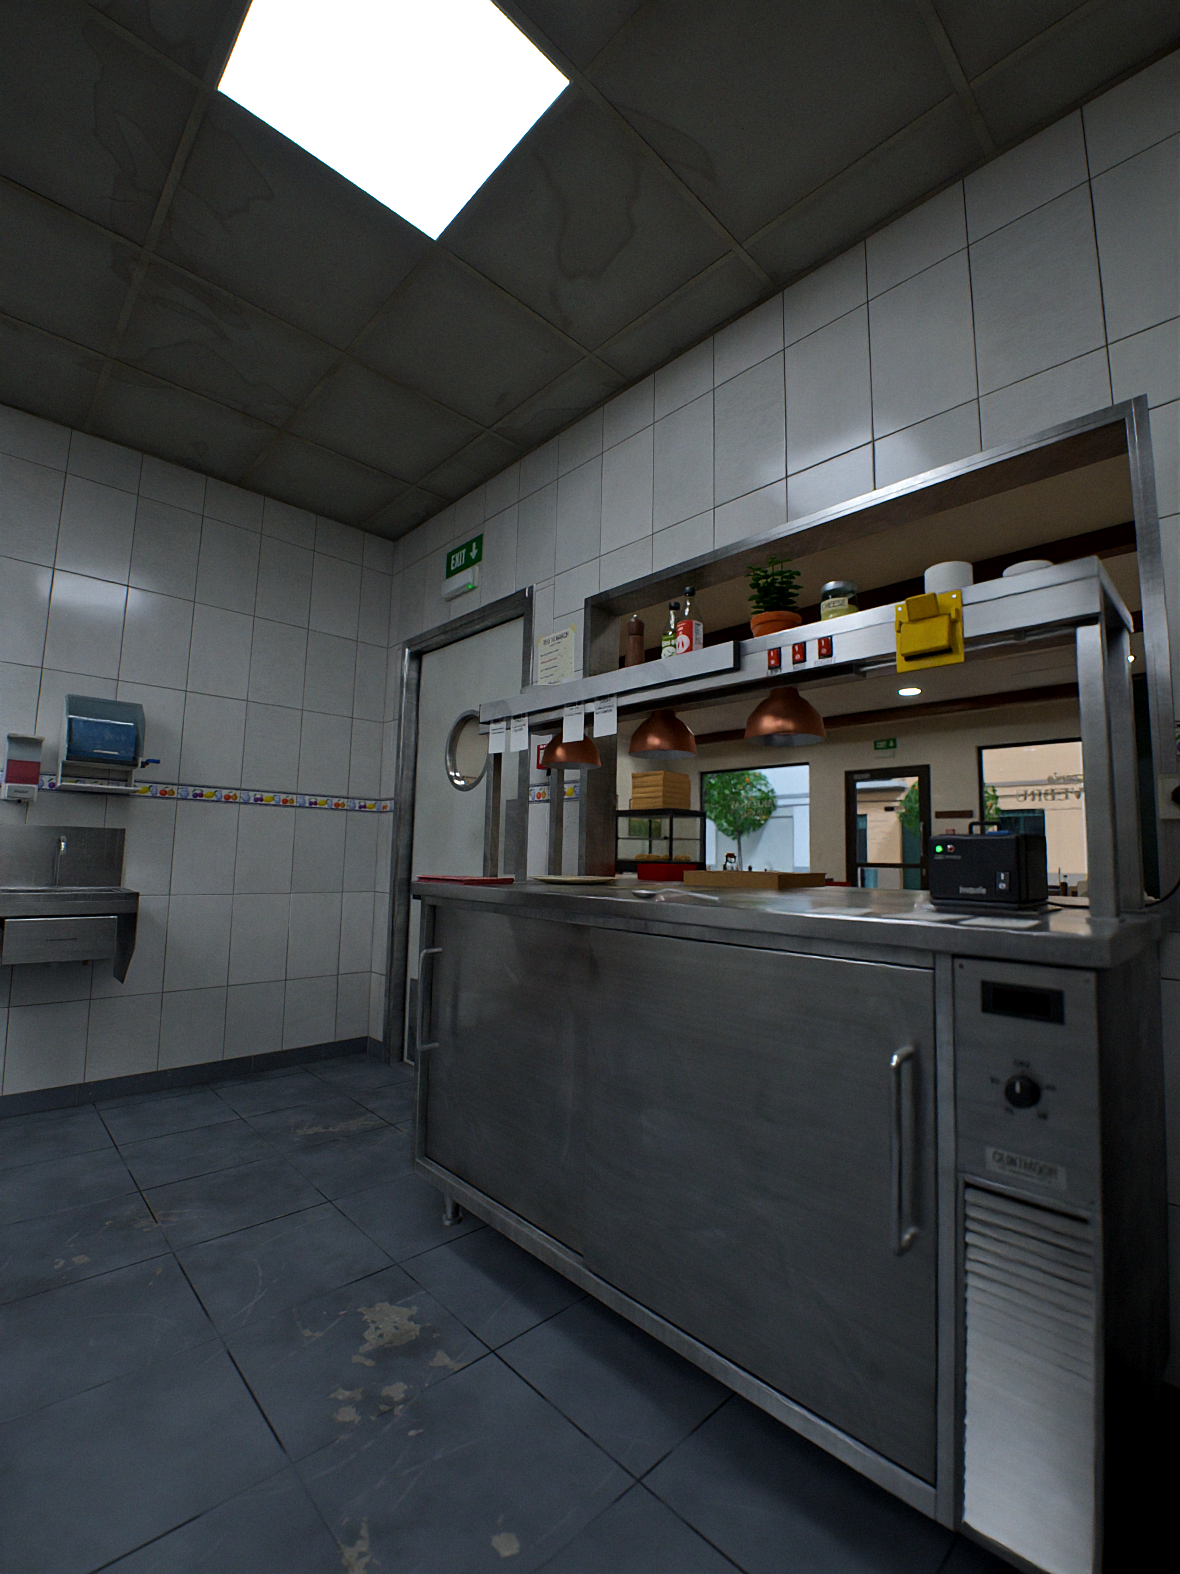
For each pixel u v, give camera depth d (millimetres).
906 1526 993
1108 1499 754
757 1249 1085
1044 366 1462
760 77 1416
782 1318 1043
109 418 2631
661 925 1285
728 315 2088
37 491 2602
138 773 2802
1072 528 3684
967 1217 876
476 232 1815
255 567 3179
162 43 1353
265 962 3114
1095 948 778
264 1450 1106
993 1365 830
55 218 1757
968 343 1584
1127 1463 844
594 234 1816
